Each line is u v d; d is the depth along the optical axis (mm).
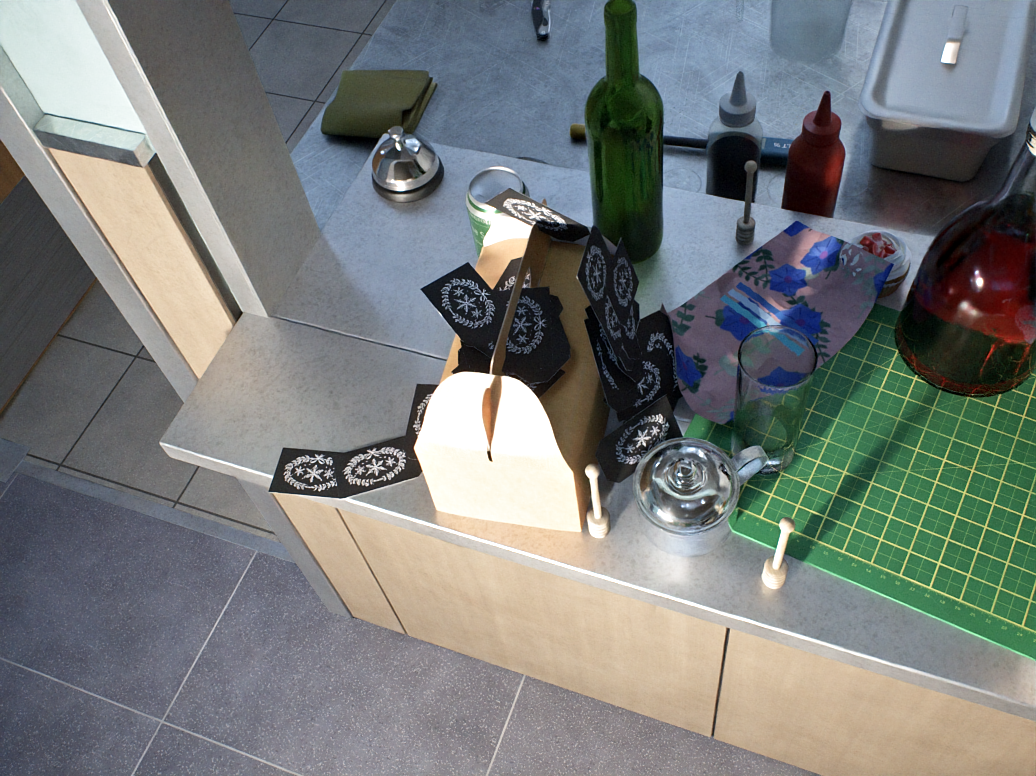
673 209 1146
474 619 1670
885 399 976
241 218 1022
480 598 1574
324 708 1835
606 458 942
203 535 2060
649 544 918
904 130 1197
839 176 1139
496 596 1540
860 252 1018
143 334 1216
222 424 1039
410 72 1443
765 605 876
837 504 919
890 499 917
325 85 2828
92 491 2144
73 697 1893
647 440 958
